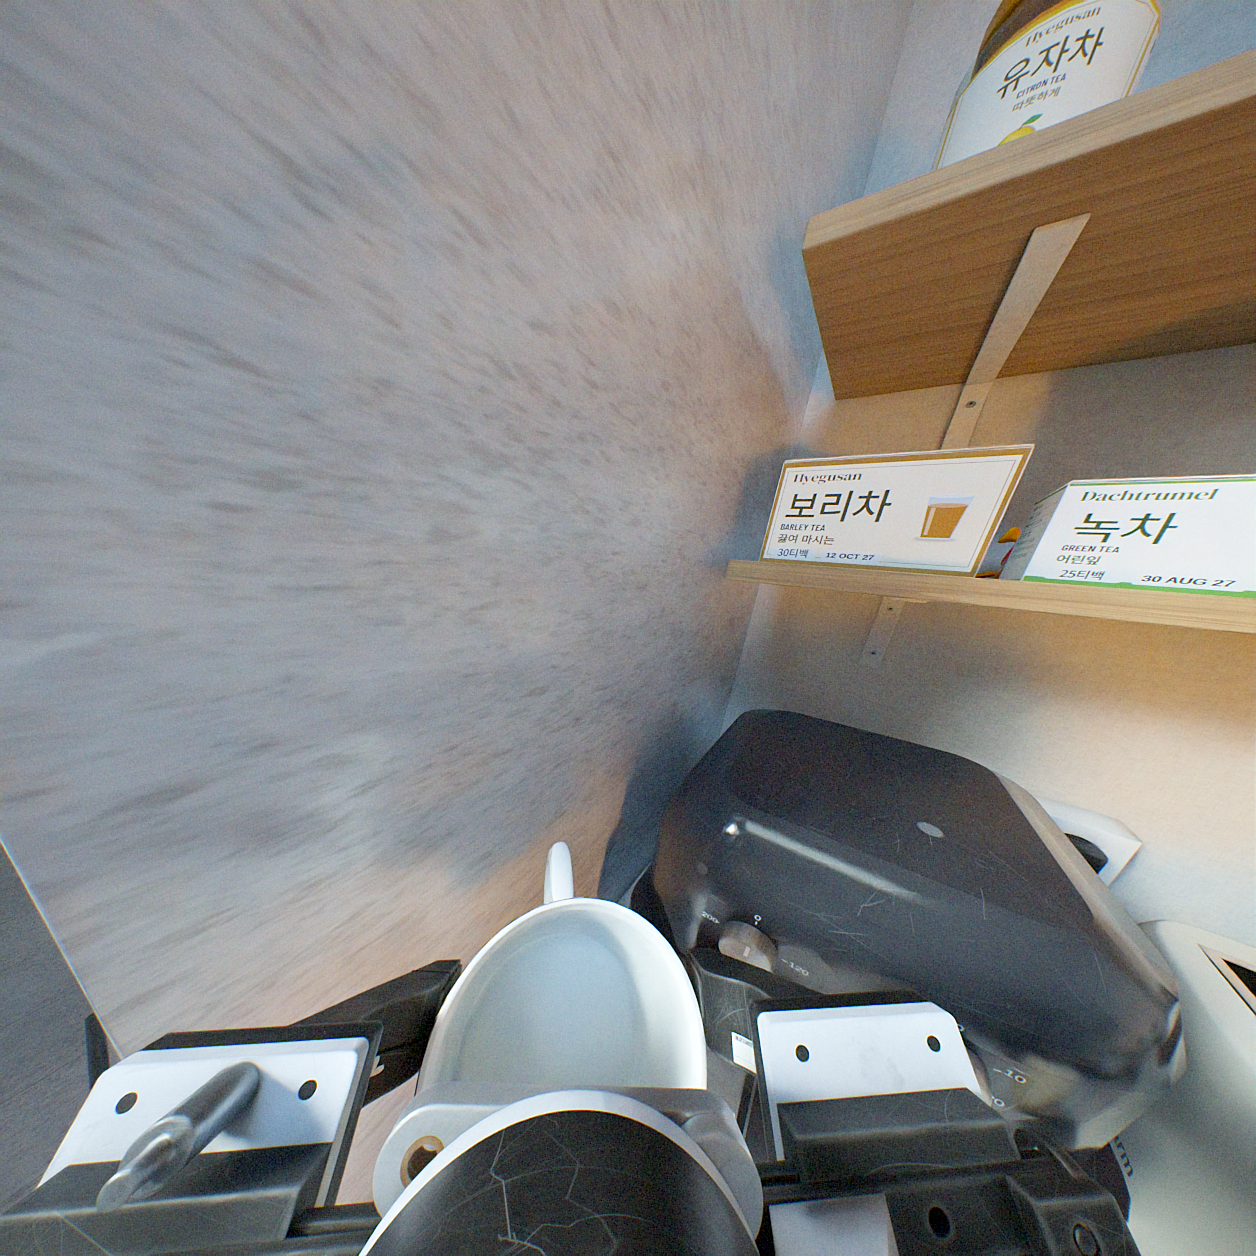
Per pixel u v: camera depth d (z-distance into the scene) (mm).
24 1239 51
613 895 408
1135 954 168
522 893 251
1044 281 238
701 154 180
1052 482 351
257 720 105
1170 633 330
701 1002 114
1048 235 207
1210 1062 214
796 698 523
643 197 160
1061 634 368
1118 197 188
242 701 101
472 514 140
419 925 181
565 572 190
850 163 332
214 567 90
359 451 106
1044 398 344
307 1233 54
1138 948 172
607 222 149
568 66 120
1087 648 360
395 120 92
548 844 259
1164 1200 208
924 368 350
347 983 157
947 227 211
